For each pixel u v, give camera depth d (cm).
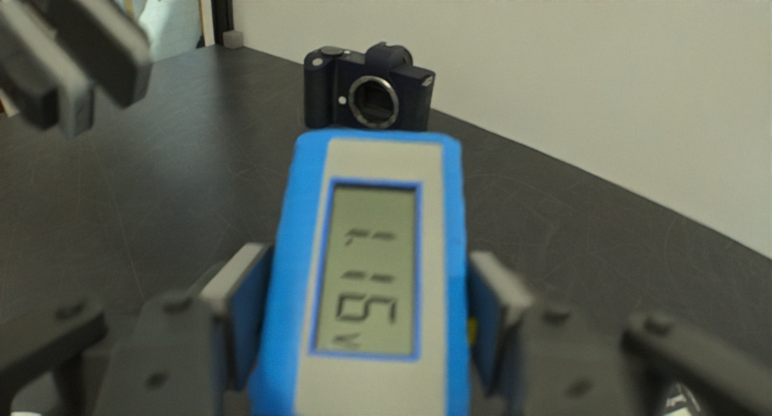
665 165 41.8
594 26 39.6
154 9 260.9
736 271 35.8
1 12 7.6
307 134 12.2
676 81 37.1
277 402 8.4
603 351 6.8
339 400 8.5
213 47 72.3
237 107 53.0
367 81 46.2
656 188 43.6
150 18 261.7
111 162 41.1
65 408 5.8
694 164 39.7
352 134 12.1
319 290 9.7
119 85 10.2
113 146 43.6
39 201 34.9
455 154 12.1
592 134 45.5
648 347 6.1
